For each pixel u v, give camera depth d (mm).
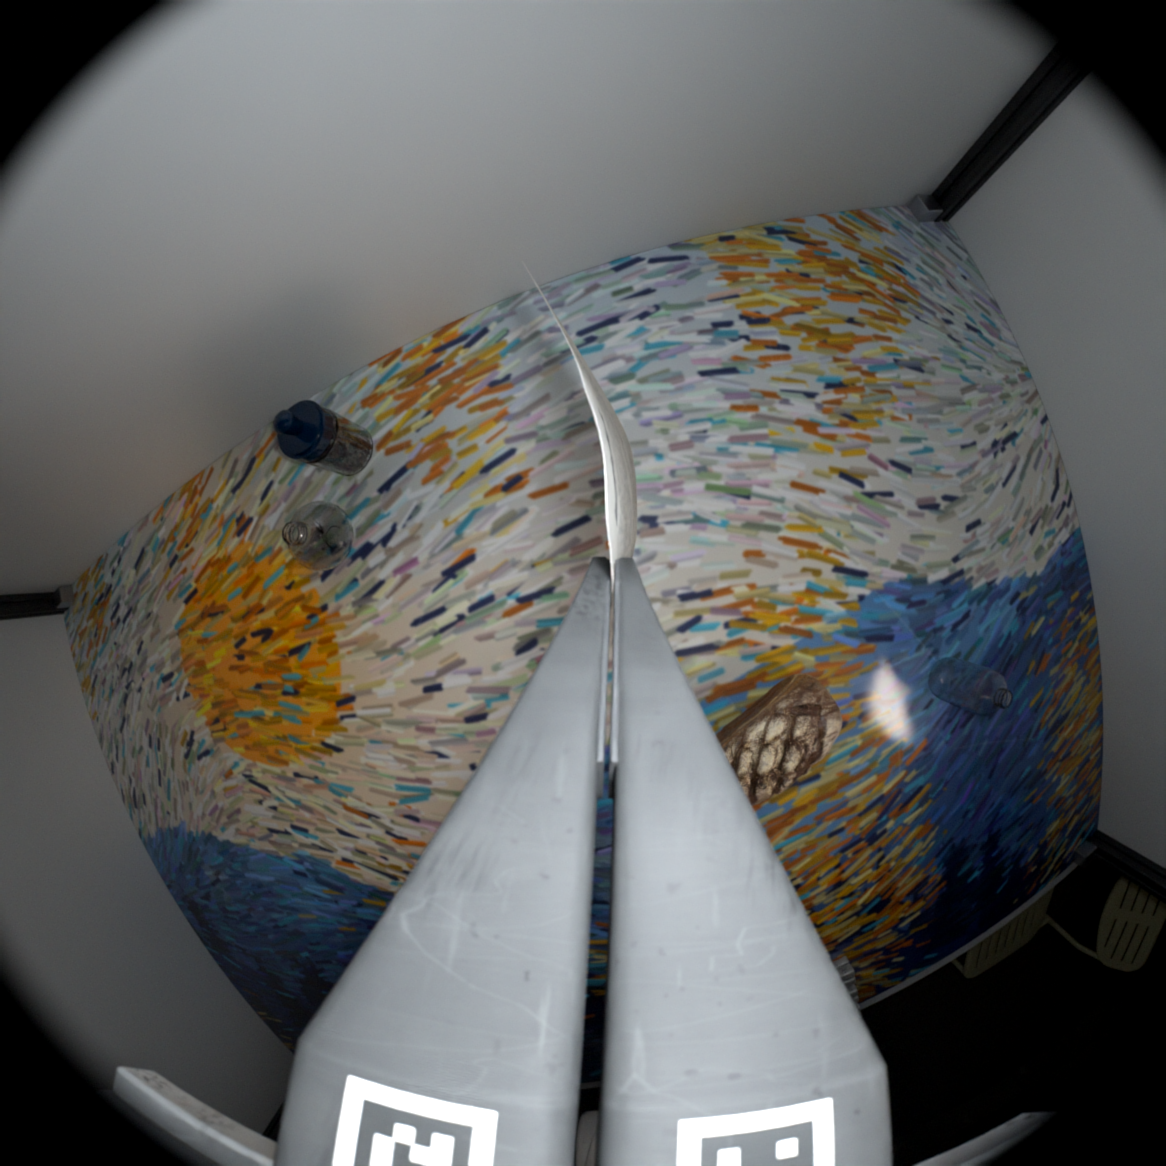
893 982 549
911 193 489
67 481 389
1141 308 264
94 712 625
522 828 64
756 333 547
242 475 589
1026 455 525
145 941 497
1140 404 328
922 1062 1267
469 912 52
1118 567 450
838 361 541
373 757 585
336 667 585
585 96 273
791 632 553
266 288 349
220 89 138
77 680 623
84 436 351
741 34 217
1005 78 210
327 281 387
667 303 552
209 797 607
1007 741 535
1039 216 347
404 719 581
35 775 441
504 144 306
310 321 433
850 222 533
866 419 541
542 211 416
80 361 263
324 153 239
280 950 610
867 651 547
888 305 534
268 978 616
